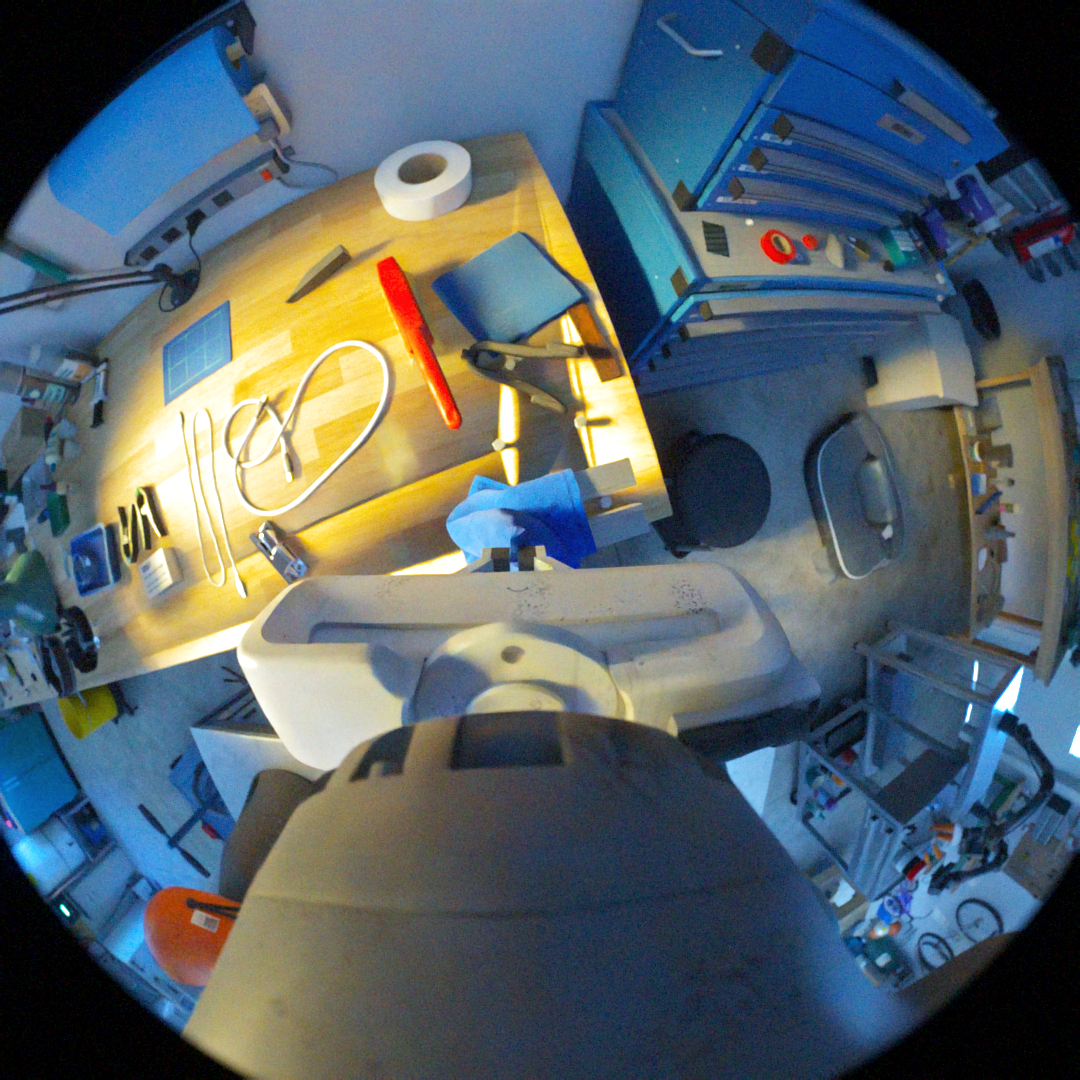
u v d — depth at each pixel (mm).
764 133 244
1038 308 685
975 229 566
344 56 202
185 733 1358
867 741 1501
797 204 361
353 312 467
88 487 434
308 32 136
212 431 461
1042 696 1046
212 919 188
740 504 1050
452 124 412
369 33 178
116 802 1332
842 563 1418
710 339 675
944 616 1653
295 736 97
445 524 502
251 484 474
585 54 295
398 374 481
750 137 255
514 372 470
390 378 480
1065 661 882
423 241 464
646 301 595
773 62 139
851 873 953
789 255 436
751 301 496
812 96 167
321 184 420
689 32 176
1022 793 944
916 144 176
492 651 98
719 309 493
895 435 1513
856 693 1613
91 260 243
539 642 98
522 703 102
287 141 311
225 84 119
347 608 129
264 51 132
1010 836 922
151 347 429
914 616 1616
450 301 465
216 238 422
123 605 462
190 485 460
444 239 467
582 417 483
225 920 199
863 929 2142
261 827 398
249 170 310
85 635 432
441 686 101
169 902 169
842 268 463
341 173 437
